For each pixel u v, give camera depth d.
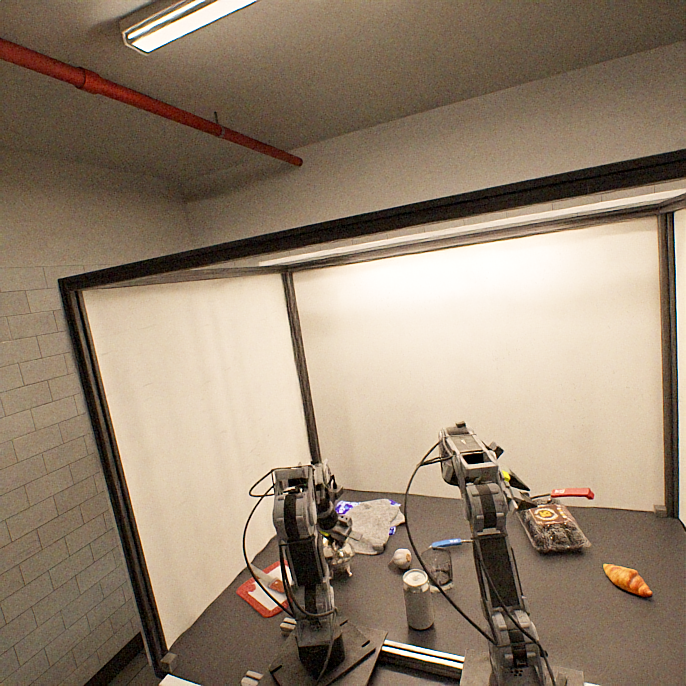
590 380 1.372
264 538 1.493
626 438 1.359
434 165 2.149
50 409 1.915
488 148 2.041
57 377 1.954
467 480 1.072
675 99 1.737
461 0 1.246
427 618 1.041
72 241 2.061
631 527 1.305
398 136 2.187
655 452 1.333
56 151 1.929
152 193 2.531
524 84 1.932
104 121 1.703
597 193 0.501
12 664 1.693
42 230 1.934
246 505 1.424
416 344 1.572
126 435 1.037
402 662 0.954
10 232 1.809
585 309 1.338
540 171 1.977
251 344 1.503
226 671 1.006
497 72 1.776
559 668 0.856
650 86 1.760
